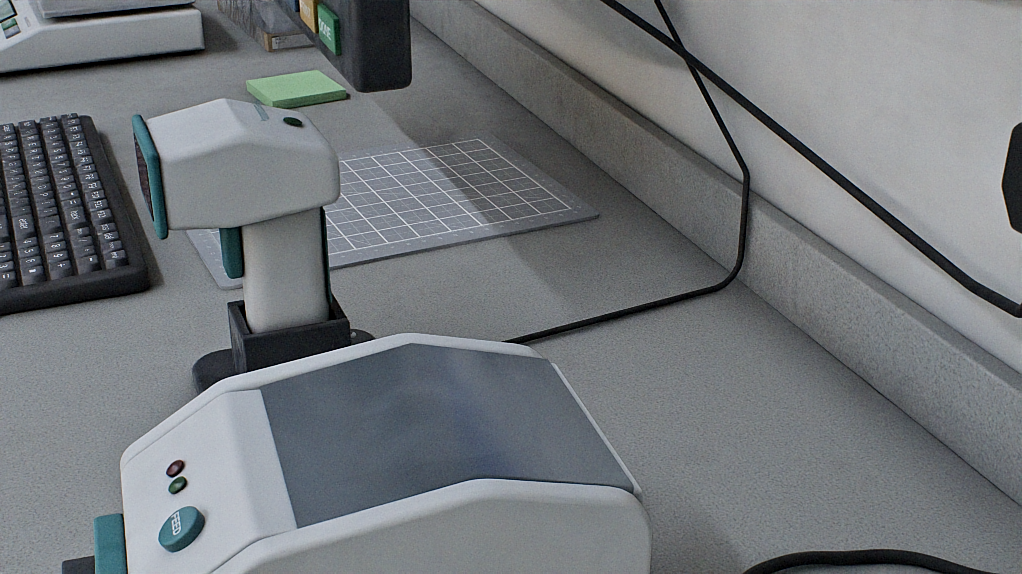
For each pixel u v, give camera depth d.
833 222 0.841
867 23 0.773
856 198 0.775
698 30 0.965
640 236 1.001
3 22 1.409
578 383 0.805
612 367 0.822
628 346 0.847
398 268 0.953
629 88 1.090
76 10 1.374
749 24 0.897
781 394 0.792
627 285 0.926
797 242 0.851
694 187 0.972
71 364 0.829
